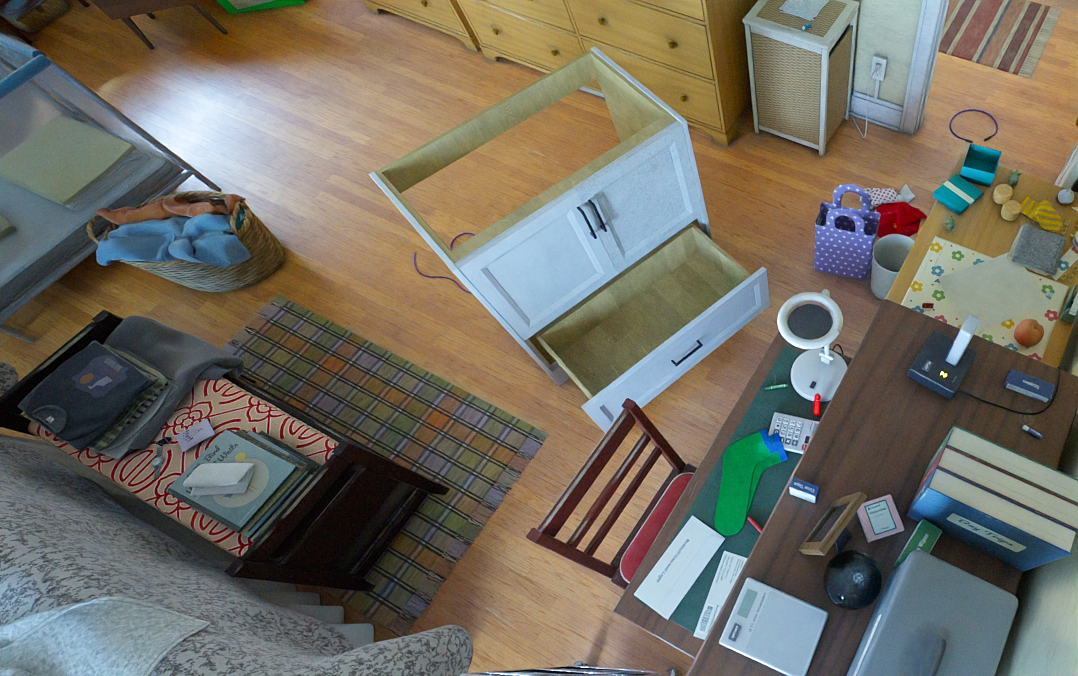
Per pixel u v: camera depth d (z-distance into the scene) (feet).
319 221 9.536
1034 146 9.986
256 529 5.654
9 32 11.510
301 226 9.497
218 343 8.611
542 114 10.481
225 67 11.066
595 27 9.166
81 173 8.771
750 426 5.359
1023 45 11.025
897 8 8.436
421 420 8.031
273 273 9.118
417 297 8.899
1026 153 9.923
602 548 7.308
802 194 9.616
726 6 8.328
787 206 9.516
